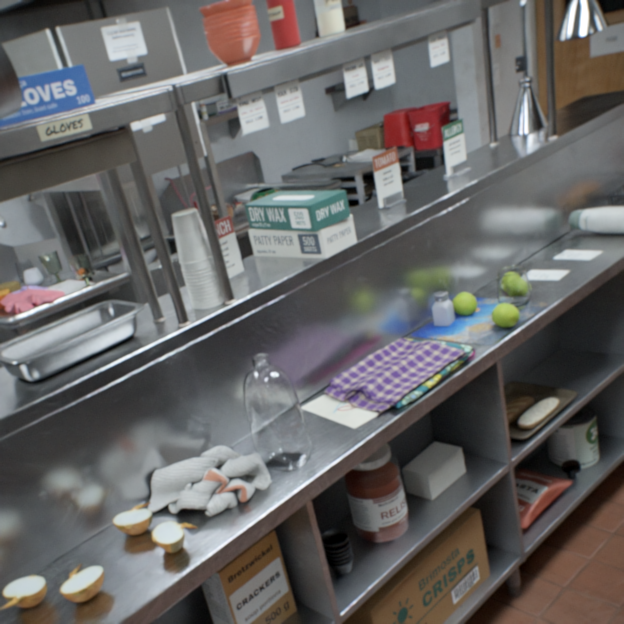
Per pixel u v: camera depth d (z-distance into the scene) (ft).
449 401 7.565
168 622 5.927
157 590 4.647
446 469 7.186
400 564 6.457
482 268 8.056
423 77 18.665
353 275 6.738
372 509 6.545
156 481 5.549
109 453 5.340
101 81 11.384
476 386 7.236
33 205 13.743
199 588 6.083
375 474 6.665
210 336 5.769
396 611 6.688
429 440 7.896
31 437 4.933
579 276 7.748
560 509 8.385
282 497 5.259
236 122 16.081
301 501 5.344
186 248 5.736
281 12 6.429
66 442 5.104
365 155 15.994
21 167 4.571
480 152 8.918
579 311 9.009
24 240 13.729
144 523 5.160
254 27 5.687
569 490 8.651
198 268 5.784
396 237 7.044
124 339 5.574
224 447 5.853
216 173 12.971
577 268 7.960
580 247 8.512
